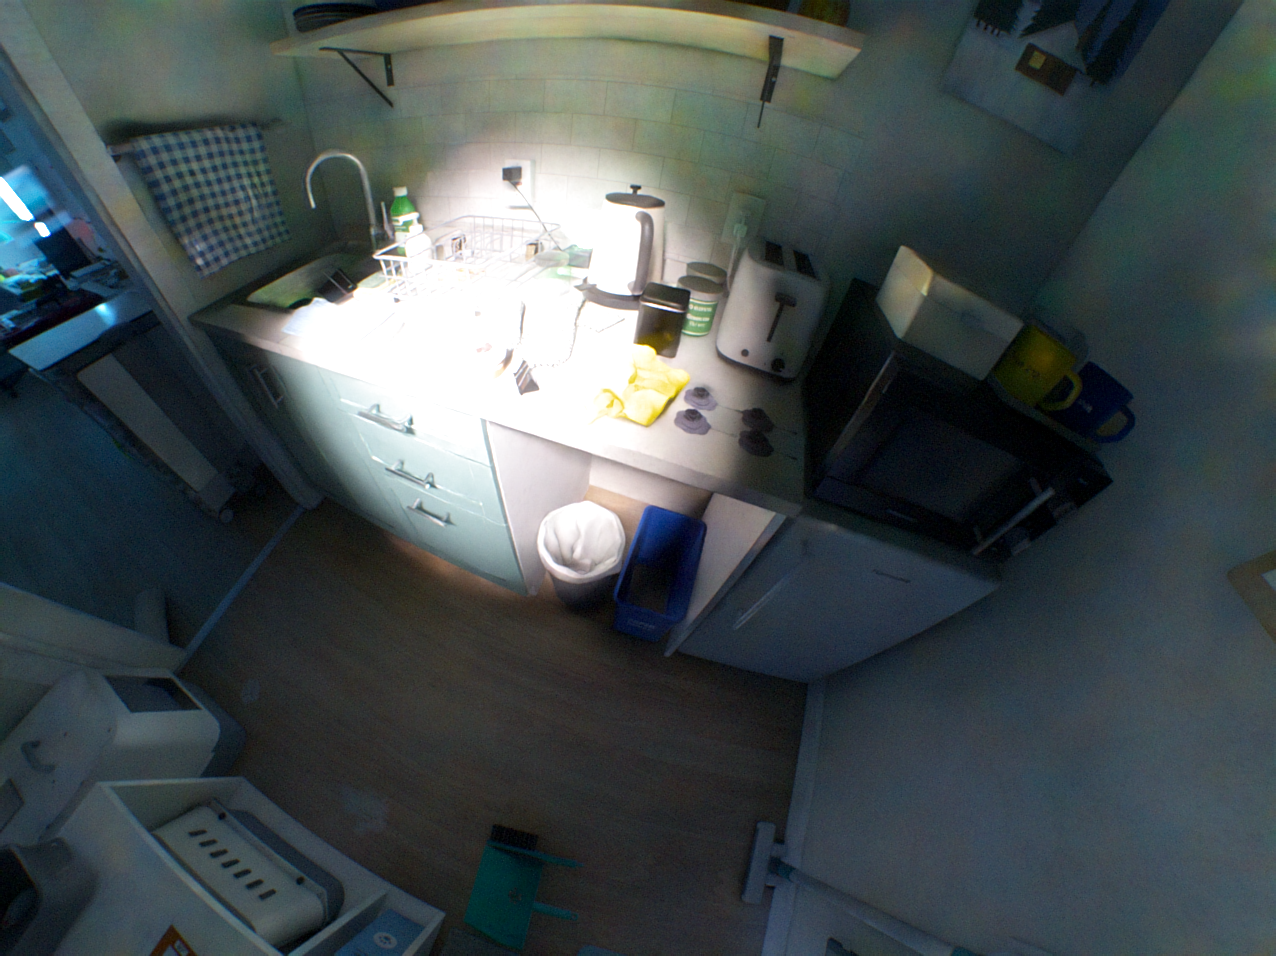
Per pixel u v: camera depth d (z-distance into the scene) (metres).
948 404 0.366
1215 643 0.185
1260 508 0.172
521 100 0.603
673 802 0.862
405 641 1.039
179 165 0.416
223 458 0.977
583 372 0.577
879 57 0.396
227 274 0.664
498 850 0.698
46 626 0.395
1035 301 0.564
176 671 0.728
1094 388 0.318
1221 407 0.219
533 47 0.515
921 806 0.482
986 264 0.576
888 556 0.539
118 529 0.935
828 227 0.662
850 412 0.476
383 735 0.836
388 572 1.176
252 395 0.824
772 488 0.479
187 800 0.450
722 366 0.646
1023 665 0.426
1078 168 0.375
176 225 0.464
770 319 0.562
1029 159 0.407
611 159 0.679
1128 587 0.298
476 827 0.735
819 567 0.610
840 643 0.812
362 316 0.617
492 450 0.646
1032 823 0.290
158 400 0.701
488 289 0.659
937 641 0.661
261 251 0.687
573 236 0.843
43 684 0.364
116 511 0.978
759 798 0.882
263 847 0.459
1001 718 0.423
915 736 0.594
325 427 0.790
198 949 0.222
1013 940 0.222
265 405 0.844
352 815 0.668
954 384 0.367
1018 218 0.485
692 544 1.241
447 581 1.206
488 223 0.857
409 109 0.635
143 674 0.547
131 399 0.626
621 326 0.687
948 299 0.345
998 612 0.523
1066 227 0.449
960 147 0.449
